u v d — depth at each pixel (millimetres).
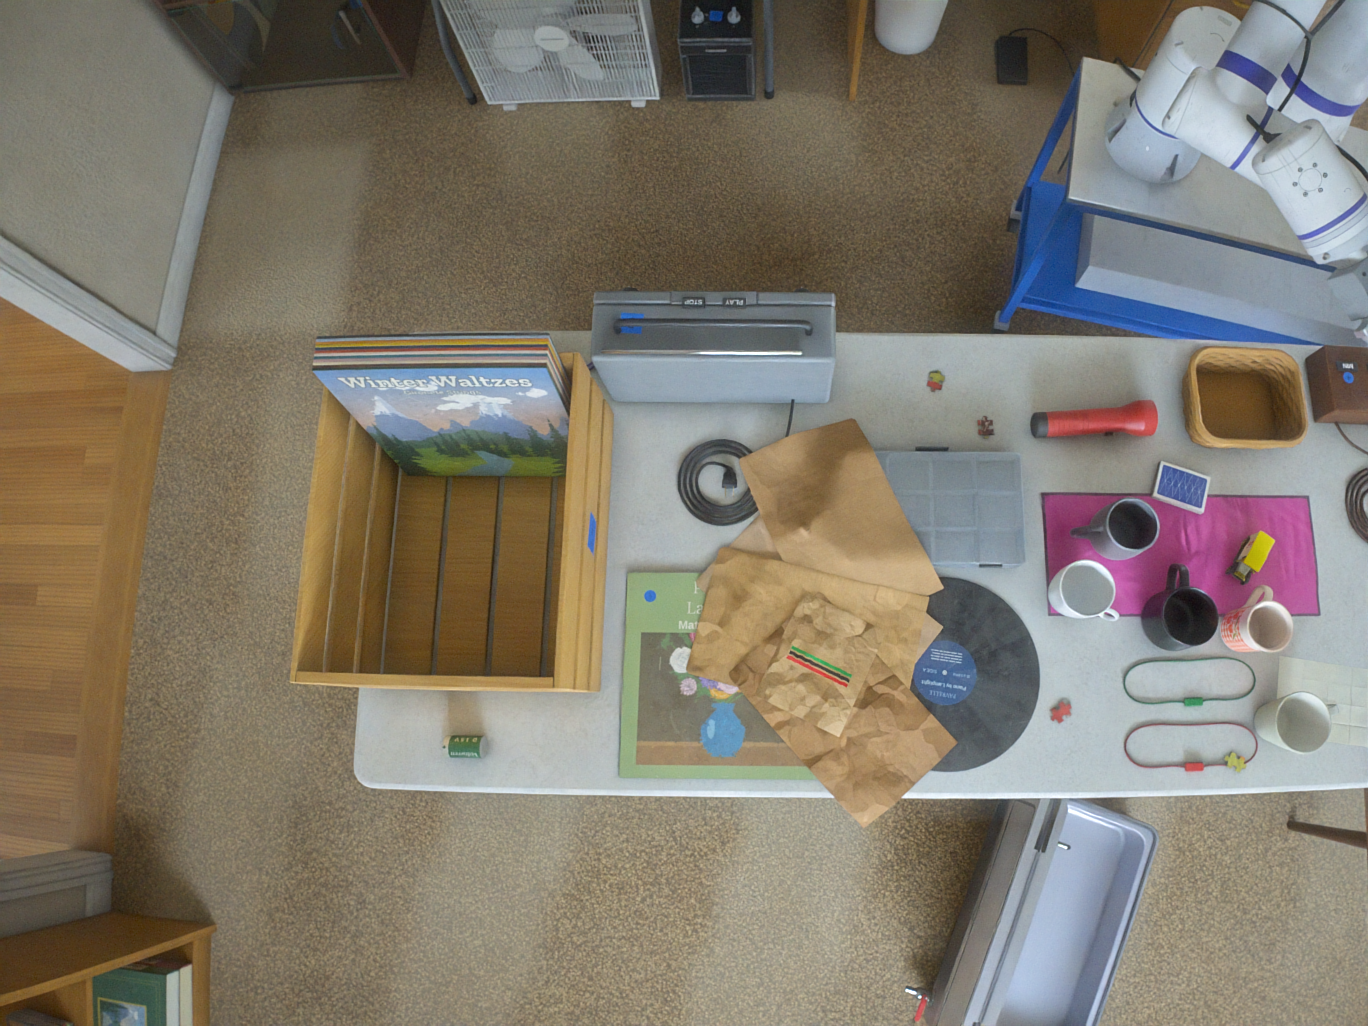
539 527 1306
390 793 1946
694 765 1239
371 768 1242
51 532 2070
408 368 1029
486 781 1239
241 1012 1839
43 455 2112
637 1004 1856
